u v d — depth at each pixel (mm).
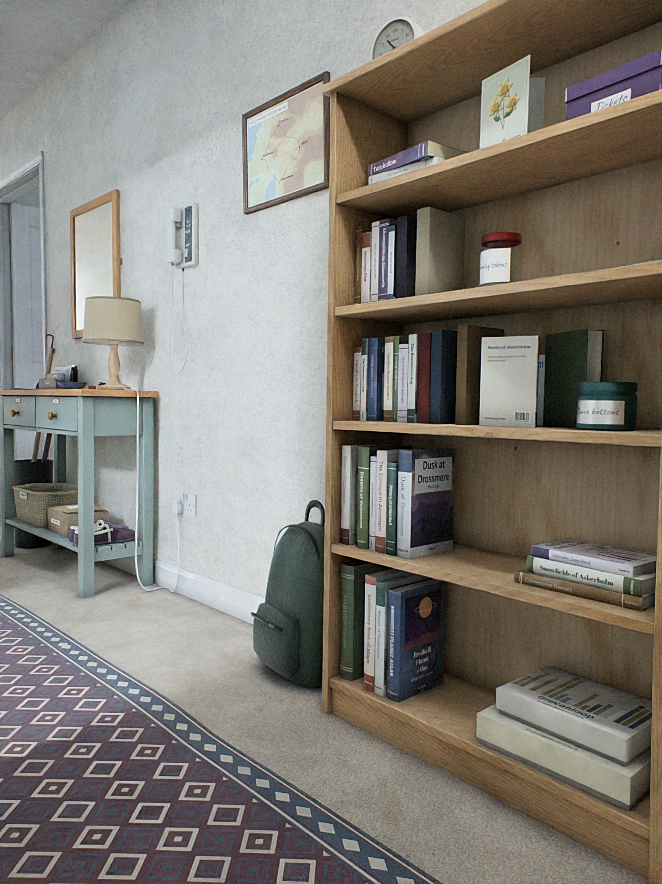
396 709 1510
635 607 1159
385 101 1637
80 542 2635
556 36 1351
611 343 1383
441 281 1523
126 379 3021
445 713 1493
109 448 3167
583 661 1447
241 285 2361
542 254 1489
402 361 1548
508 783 1315
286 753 1491
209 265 2505
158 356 2804
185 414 2661
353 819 1263
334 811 1286
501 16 1284
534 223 1502
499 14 1277
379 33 1597
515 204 1535
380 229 1591
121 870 1115
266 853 1157
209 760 1447
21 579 2893
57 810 1275
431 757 1453
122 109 2963
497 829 1243
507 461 1567
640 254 1337
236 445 2411
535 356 1325
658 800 1095
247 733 1577
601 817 1181
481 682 1638
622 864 1158
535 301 1363
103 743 1516
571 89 1234
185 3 2566
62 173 3460
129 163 2934
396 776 1407
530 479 1525
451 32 1338
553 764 1247
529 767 1282
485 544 1618
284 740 1547
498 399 1361
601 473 1405
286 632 1803
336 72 1985
